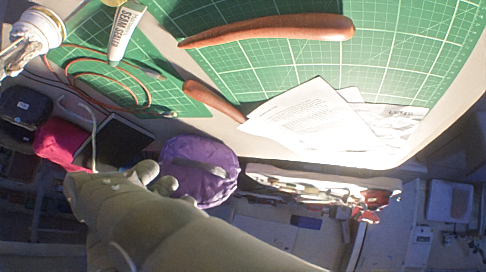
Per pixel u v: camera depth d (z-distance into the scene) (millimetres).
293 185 933
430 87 117
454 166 1257
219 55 172
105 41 145
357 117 229
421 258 1564
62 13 80
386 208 1977
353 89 176
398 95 154
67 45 135
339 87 182
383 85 150
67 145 524
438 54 75
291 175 796
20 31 57
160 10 106
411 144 249
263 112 283
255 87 226
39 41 88
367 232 1991
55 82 239
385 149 300
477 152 550
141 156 634
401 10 56
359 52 120
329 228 2635
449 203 1606
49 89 268
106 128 385
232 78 214
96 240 63
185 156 425
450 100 117
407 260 1612
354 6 73
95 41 141
